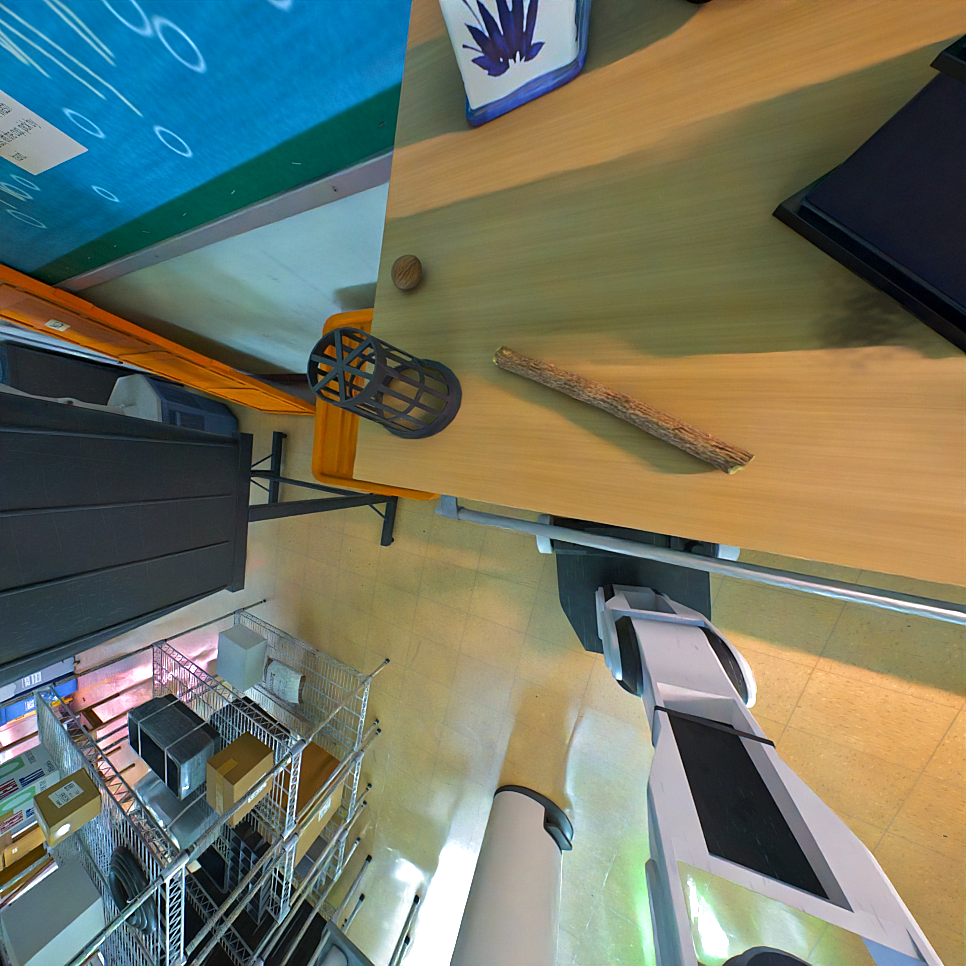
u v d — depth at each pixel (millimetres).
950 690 724
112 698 3210
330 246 491
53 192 431
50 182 413
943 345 108
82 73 276
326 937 1405
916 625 738
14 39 257
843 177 103
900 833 783
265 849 1098
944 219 93
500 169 168
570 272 157
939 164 87
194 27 235
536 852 1047
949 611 152
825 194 109
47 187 423
